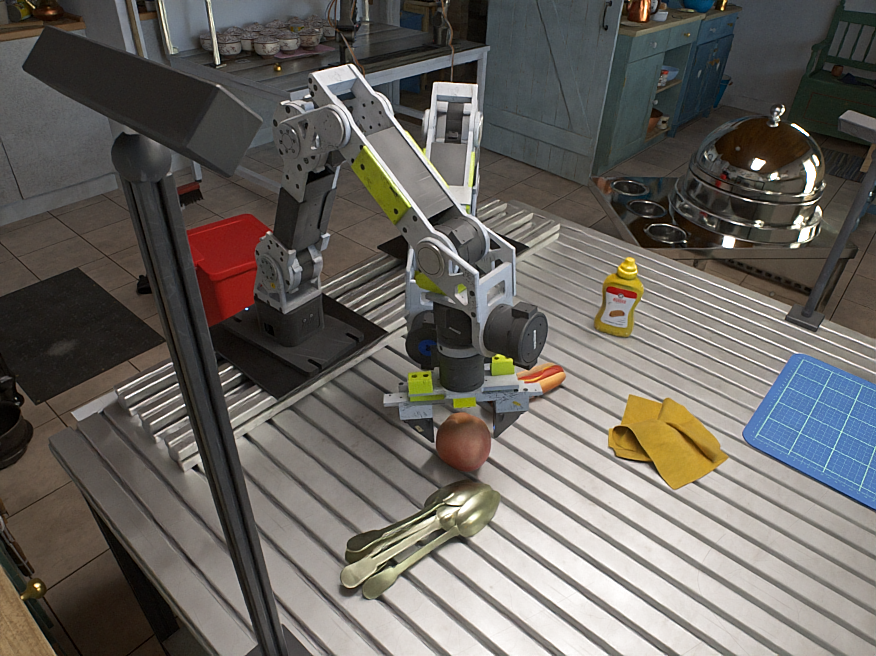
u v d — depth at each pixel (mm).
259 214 3196
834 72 4406
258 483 819
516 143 3863
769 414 949
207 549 729
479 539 755
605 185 2454
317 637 649
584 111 3415
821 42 4388
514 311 654
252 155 3867
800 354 1077
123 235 2970
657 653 645
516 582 722
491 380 766
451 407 946
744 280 2185
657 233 2207
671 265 1325
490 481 830
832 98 4319
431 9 5072
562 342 1087
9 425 1849
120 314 2434
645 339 1103
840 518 794
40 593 739
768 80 4926
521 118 3731
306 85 2659
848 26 4376
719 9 4171
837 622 684
